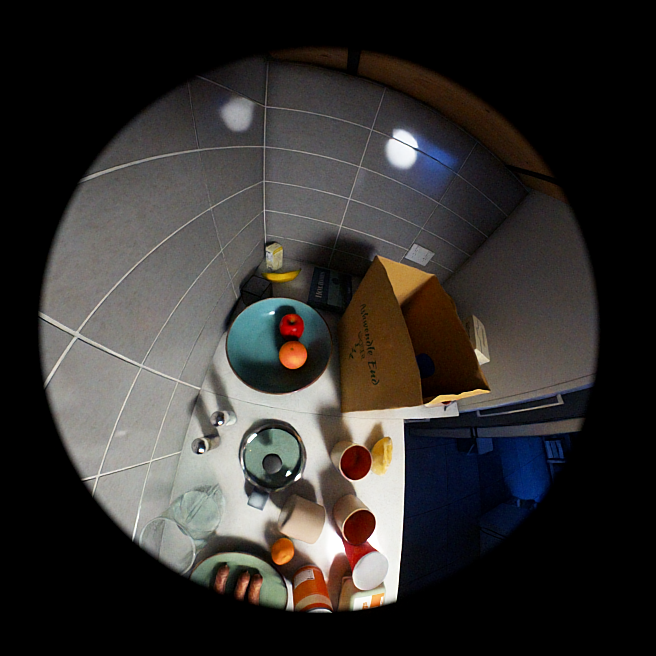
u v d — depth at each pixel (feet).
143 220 0.396
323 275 2.008
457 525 2.385
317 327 1.547
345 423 1.242
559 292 0.653
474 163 0.818
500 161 0.715
